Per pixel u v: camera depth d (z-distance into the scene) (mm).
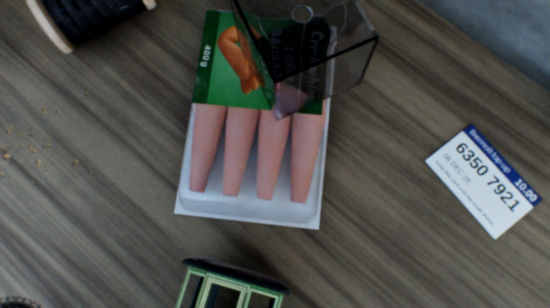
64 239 374
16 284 367
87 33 385
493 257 358
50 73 410
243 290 270
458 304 351
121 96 402
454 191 369
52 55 414
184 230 372
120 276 366
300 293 357
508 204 365
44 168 390
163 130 393
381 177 376
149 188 382
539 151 376
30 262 371
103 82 406
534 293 350
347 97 394
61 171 388
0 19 425
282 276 361
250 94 364
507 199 366
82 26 376
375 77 397
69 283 366
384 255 361
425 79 395
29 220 379
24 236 376
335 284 358
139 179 384
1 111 404
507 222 362
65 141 395
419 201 370
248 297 269
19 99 406
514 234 361
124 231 374
